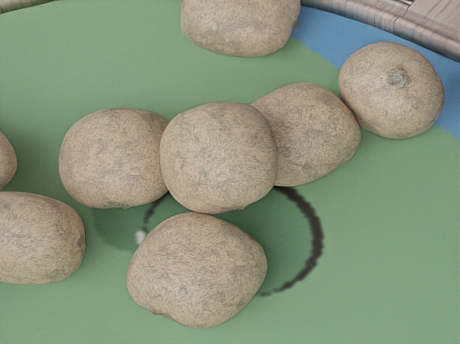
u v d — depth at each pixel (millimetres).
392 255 442
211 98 490
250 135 408
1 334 433
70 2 526
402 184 460
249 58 501
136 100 492
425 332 423
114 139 435
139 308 436
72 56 508
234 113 411
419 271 437
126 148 433
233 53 483
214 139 405
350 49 500
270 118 439
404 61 436
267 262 425
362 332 425
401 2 499
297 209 456
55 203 420
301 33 507
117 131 436
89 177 435
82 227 427
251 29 472
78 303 439
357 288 435
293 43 504
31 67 506
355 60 442
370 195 458
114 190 435
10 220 408
